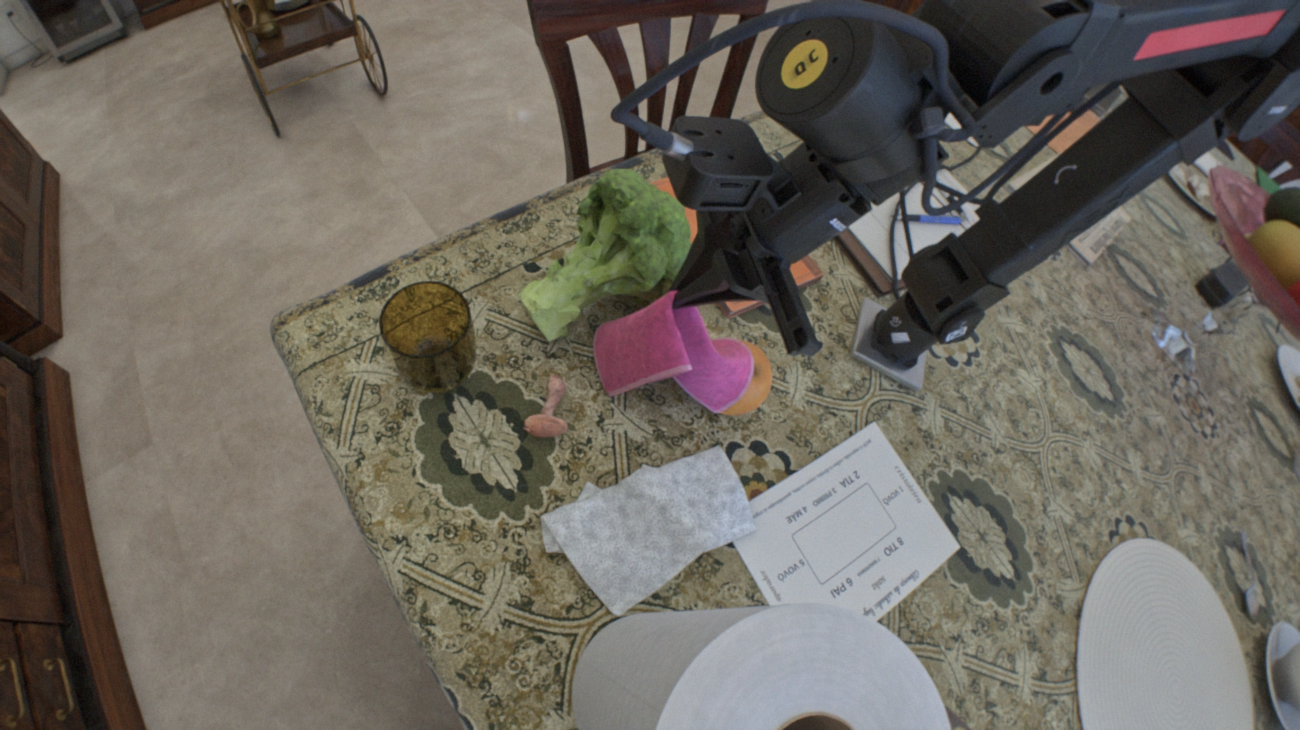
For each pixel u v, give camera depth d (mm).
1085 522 393
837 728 151
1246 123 163
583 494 409
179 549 1082
